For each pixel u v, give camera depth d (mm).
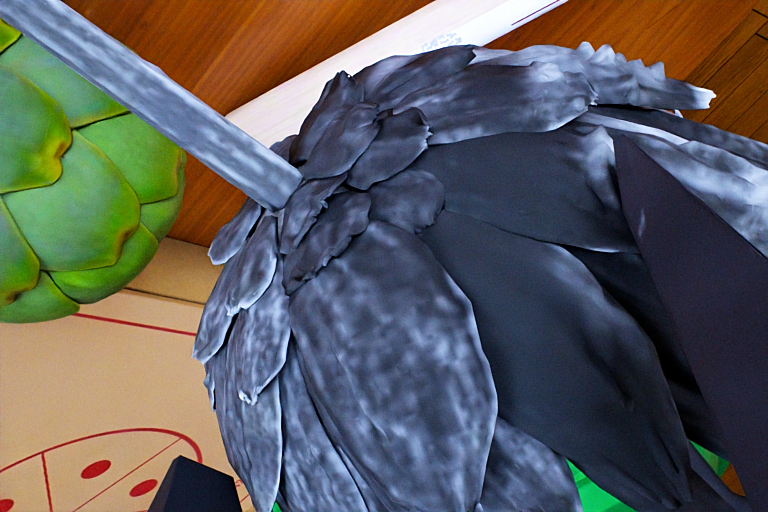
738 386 103
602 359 150
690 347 112
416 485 149
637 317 153
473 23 467
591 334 150
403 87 170
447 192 156
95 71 157
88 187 340
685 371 155
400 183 158
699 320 113
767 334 105
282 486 171
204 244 555
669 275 122
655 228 130
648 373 150
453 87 164
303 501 166
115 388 528
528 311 149
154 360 526
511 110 159
